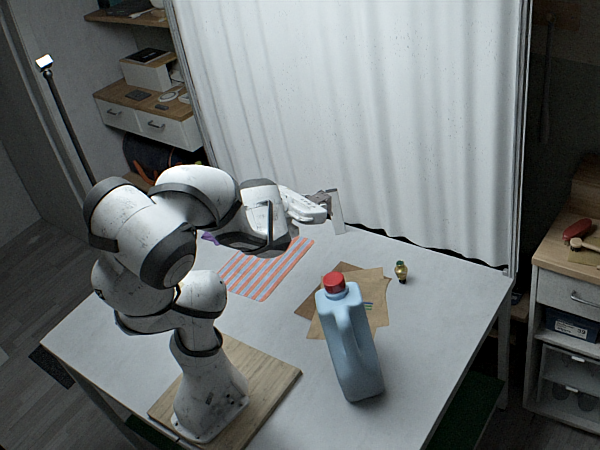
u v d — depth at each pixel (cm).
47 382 191.4
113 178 71.5
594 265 149.9
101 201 68.5
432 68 131.1
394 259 166.0
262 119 161.4
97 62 211.6
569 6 146.0
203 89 165.2
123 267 72.2
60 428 176.1
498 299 155.9
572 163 181.0
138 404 116.2
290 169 174.6
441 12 120.8
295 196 131.6
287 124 159.4
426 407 126.3
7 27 172.0
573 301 157.5
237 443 110.9
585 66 157.8
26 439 168.5
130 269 70.7
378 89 140.3
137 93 208.1
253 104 160.4
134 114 205.8
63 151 210.8
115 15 187.2
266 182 109.9
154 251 69.6
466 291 157.5
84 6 194.6
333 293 115.2
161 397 117.0
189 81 160.3
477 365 227.1
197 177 78.5
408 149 148.9
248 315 143.2
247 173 182.1
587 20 148.6
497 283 161.0
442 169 151.3
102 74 216.4
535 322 173.0
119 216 68.6
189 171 77.7
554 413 201.1
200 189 78.5
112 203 68.9
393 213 168.2
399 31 126.5
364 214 173.6
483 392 190.5
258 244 101.7
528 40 117.9
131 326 91.6
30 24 171.3
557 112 171.1
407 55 129.9
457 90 132.7
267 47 142.8
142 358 127.1
